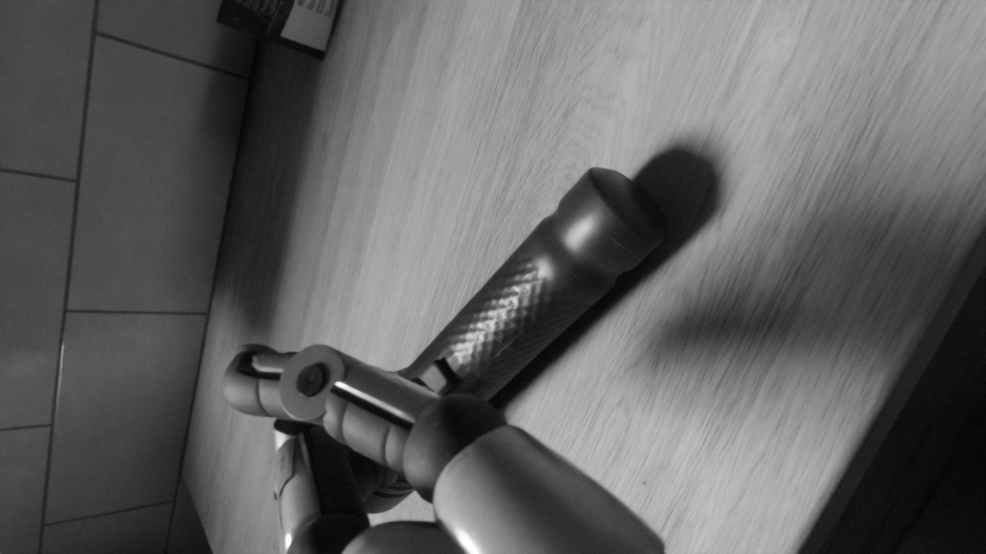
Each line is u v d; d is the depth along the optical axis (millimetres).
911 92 125
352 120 313
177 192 433
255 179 418
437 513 83
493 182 226
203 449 483
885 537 517
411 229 267
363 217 300
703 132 161
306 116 357
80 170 390
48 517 473
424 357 199
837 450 133
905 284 125
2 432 426
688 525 160
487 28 232
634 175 177
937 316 124
